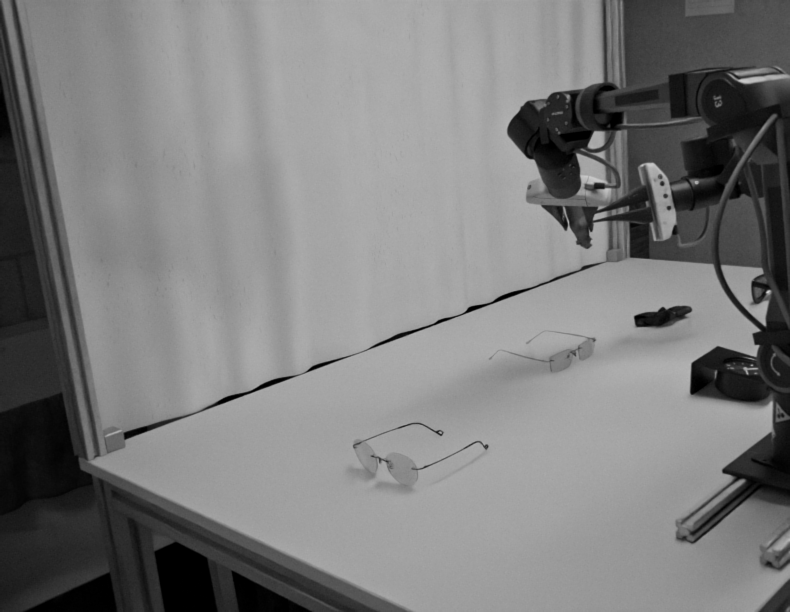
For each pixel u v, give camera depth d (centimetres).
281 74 150.3
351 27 159.1
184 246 140.3
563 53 204.3
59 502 153.4
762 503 99.9
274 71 148.5
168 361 141.1
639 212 144.7
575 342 162.4
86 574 159.4
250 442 130.4
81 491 155.9
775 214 96.4
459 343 168.1
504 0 188.7
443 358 160.3
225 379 150.3
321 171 158.2
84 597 226.7
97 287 132.8
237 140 146.2
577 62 208.9
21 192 203.9
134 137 132.9
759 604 82.1
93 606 228.5
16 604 151.2
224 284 147.3
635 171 274.7
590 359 152.6
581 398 135.5
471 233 190.2
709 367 129.5
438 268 183.4
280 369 157.7
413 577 91.6
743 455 105.8
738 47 244.1
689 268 209.0
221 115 142.9
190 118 140.0
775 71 99.0
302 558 97.3
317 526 104.0
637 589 86.1
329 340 164.2
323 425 134.3
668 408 128.7
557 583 88.3
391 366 158.5
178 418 167.1
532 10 193.8
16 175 202.7
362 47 161.9
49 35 123.1
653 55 261.7
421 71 173.3
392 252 174.3
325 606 97.7
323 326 163.2
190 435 135.1
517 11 191.1
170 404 142.5
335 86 157.2
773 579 85.7
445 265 184.0
